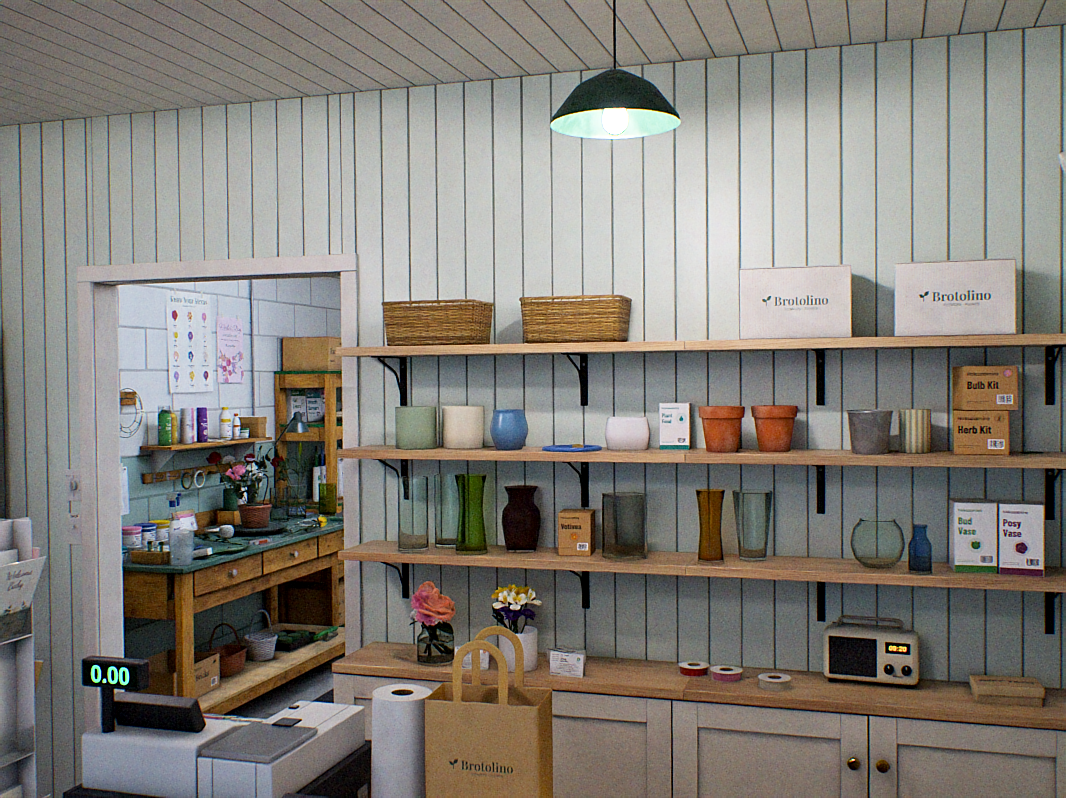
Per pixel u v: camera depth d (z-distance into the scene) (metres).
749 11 2.938
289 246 3.804
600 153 3.469
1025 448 3.121
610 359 3.475
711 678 3.232
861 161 3.236
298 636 6.443
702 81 3.369
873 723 2.977
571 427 3.517
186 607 5.051
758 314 3.097
